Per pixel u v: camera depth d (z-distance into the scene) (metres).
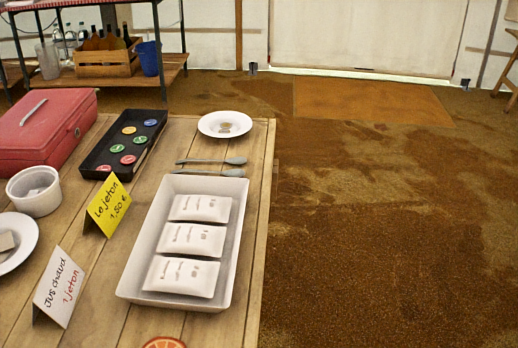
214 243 0.523
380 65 2.946
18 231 0.541
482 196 1.816
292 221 1.691
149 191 0.645
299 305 1.342
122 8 2.858
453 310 1.293
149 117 0.839
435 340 1.200
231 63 3.071
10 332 0.419
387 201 1.794
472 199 1.798
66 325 0.432
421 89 2.856
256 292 0.483
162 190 0.604
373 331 1.246
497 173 1.975
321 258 1.519
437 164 2.041
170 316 0.453
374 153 2.123
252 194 0.639
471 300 1.322
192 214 0.566
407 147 2.177
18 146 0.624
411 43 2.807
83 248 0.538
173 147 0.753
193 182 0.625
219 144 0.762
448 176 1.952
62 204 0.615
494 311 1.273
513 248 1.523
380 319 1.283
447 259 1.493
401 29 2.756
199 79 2.938
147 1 2.081
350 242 1.587
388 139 2.245
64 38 2.846
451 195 1.825
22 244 0.517
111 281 0.493
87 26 2.963
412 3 2.627
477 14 2.599
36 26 2.988
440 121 2.443
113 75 2.483
